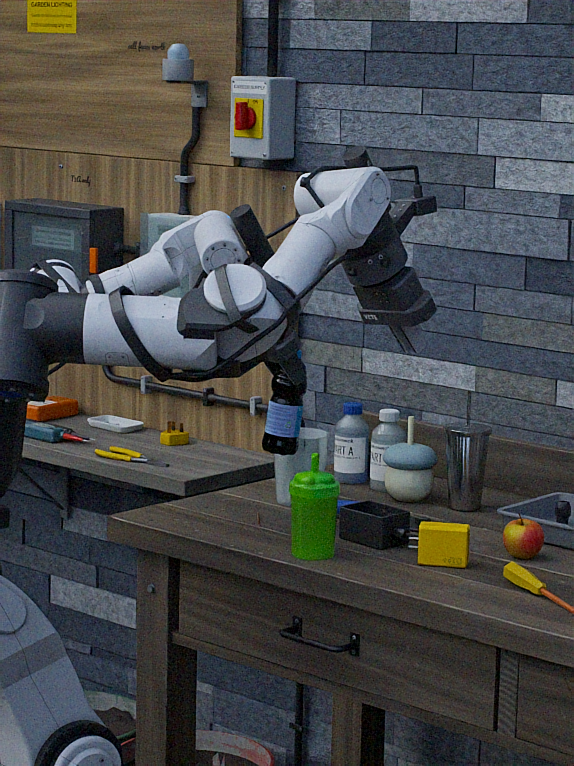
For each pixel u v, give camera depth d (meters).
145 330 2.403
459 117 3.354
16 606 2.675
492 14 3.283
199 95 3.719
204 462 3.627
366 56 3.476
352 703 3.457
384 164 3.479
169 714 3.068
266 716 3.841
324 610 2.818
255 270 2.428
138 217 3.880
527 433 3.334
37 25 4.013
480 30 3.307
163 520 3.033
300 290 2.463
